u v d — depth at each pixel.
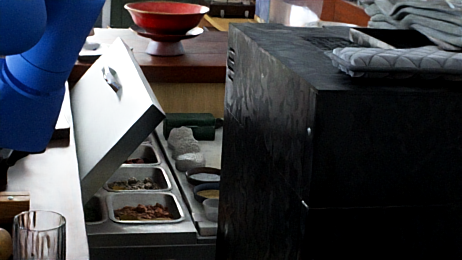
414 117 0.923
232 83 1.292
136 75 1.809
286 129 1.009
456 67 0.963
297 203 0.968
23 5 0.776
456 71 0.958
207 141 2.195
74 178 1.437
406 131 0.926
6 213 1.223
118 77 1.928
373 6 1.346
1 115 0.944
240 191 1.249
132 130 1.584
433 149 0.940
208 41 2.807
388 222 0.958
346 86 0.914
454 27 1.131
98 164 1.592
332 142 0.912
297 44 1.153
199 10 2.584
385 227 0.960
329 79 0.943
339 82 0.931
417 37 1.248
